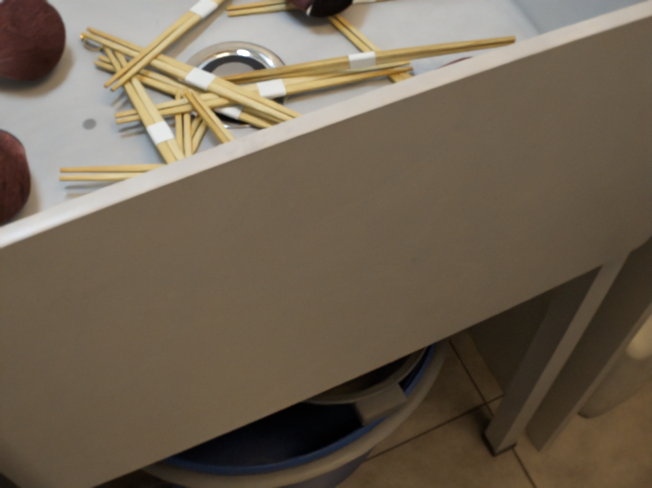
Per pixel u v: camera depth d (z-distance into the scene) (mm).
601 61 420
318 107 757
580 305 844
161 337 457
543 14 792
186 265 405
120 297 402
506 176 483
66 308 388
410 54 745
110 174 692
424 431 1242
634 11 402
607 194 585
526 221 556
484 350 1284
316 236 440
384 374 1038
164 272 402
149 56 747
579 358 1035
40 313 381
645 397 1277
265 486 950
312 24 804
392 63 772
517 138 450
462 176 458
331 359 607
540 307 1083
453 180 457
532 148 468
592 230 635
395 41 798
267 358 551
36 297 369
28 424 475
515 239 574
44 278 359
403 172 425
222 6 810
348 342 594
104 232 352
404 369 975
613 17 399
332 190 408
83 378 457
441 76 375
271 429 1229
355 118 366
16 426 470
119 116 721
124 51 758
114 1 809
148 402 525
